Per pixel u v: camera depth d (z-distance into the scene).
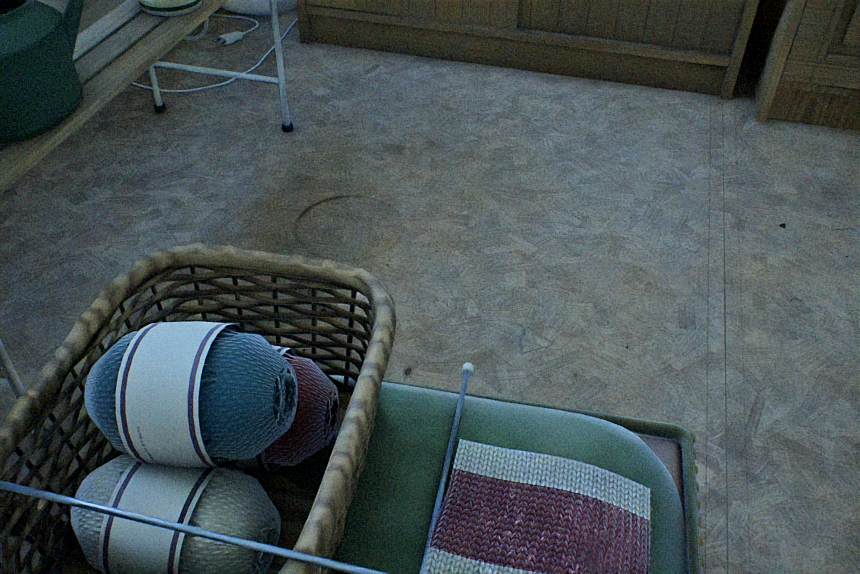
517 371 1.079
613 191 1.401
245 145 1.494
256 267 0.564
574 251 1.274
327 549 0.455
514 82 1.699
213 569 0.438
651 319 1.159
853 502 0.933
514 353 1.104
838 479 0.956
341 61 1.759
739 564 0.870
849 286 1.220
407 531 0.525
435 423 0.597
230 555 0.441
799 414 1.030
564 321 1.153
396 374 1.071
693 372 1.082
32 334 1.116
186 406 0.428
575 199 1.381
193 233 1.293
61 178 1.404
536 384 1.062
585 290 1.204
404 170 1.440
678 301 1.189
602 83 1.701
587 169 1.452
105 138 1.505
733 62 1.602
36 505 0.474
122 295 0.540
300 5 1.765
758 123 1.585
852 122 1.564
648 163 1.470
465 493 0.542
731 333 1.138
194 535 0.399
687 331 1.141
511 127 1.559
